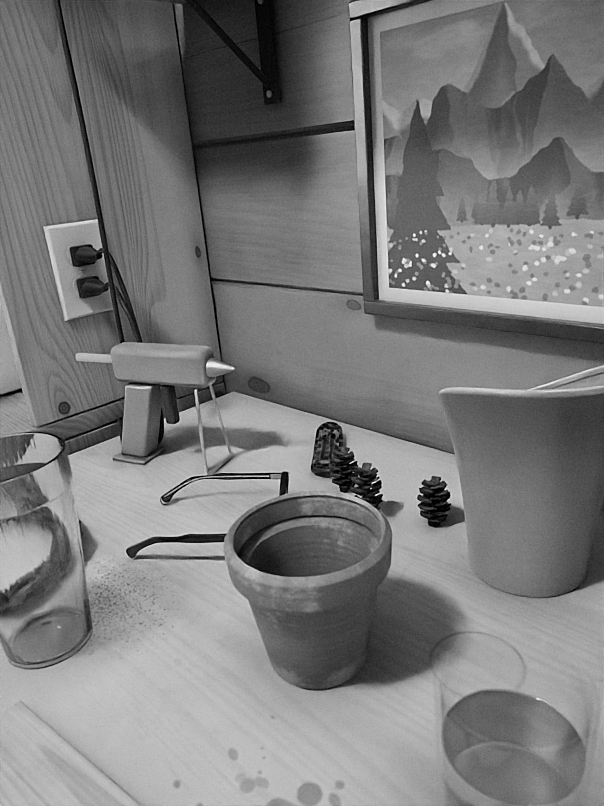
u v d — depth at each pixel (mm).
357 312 768
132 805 345
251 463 747
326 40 677
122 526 637
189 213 898
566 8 502
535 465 430
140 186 837
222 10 767
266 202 818
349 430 812
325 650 400
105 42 767
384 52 625
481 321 632
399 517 610
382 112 648
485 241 612
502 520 467
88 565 578
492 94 564
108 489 715
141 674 447
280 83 740
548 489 439
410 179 649
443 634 459
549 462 426
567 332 574
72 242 781
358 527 450
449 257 645
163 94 834
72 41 740
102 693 433
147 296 876
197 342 951
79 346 820
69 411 828
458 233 630
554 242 567
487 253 615
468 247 627
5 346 915
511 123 560
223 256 913
